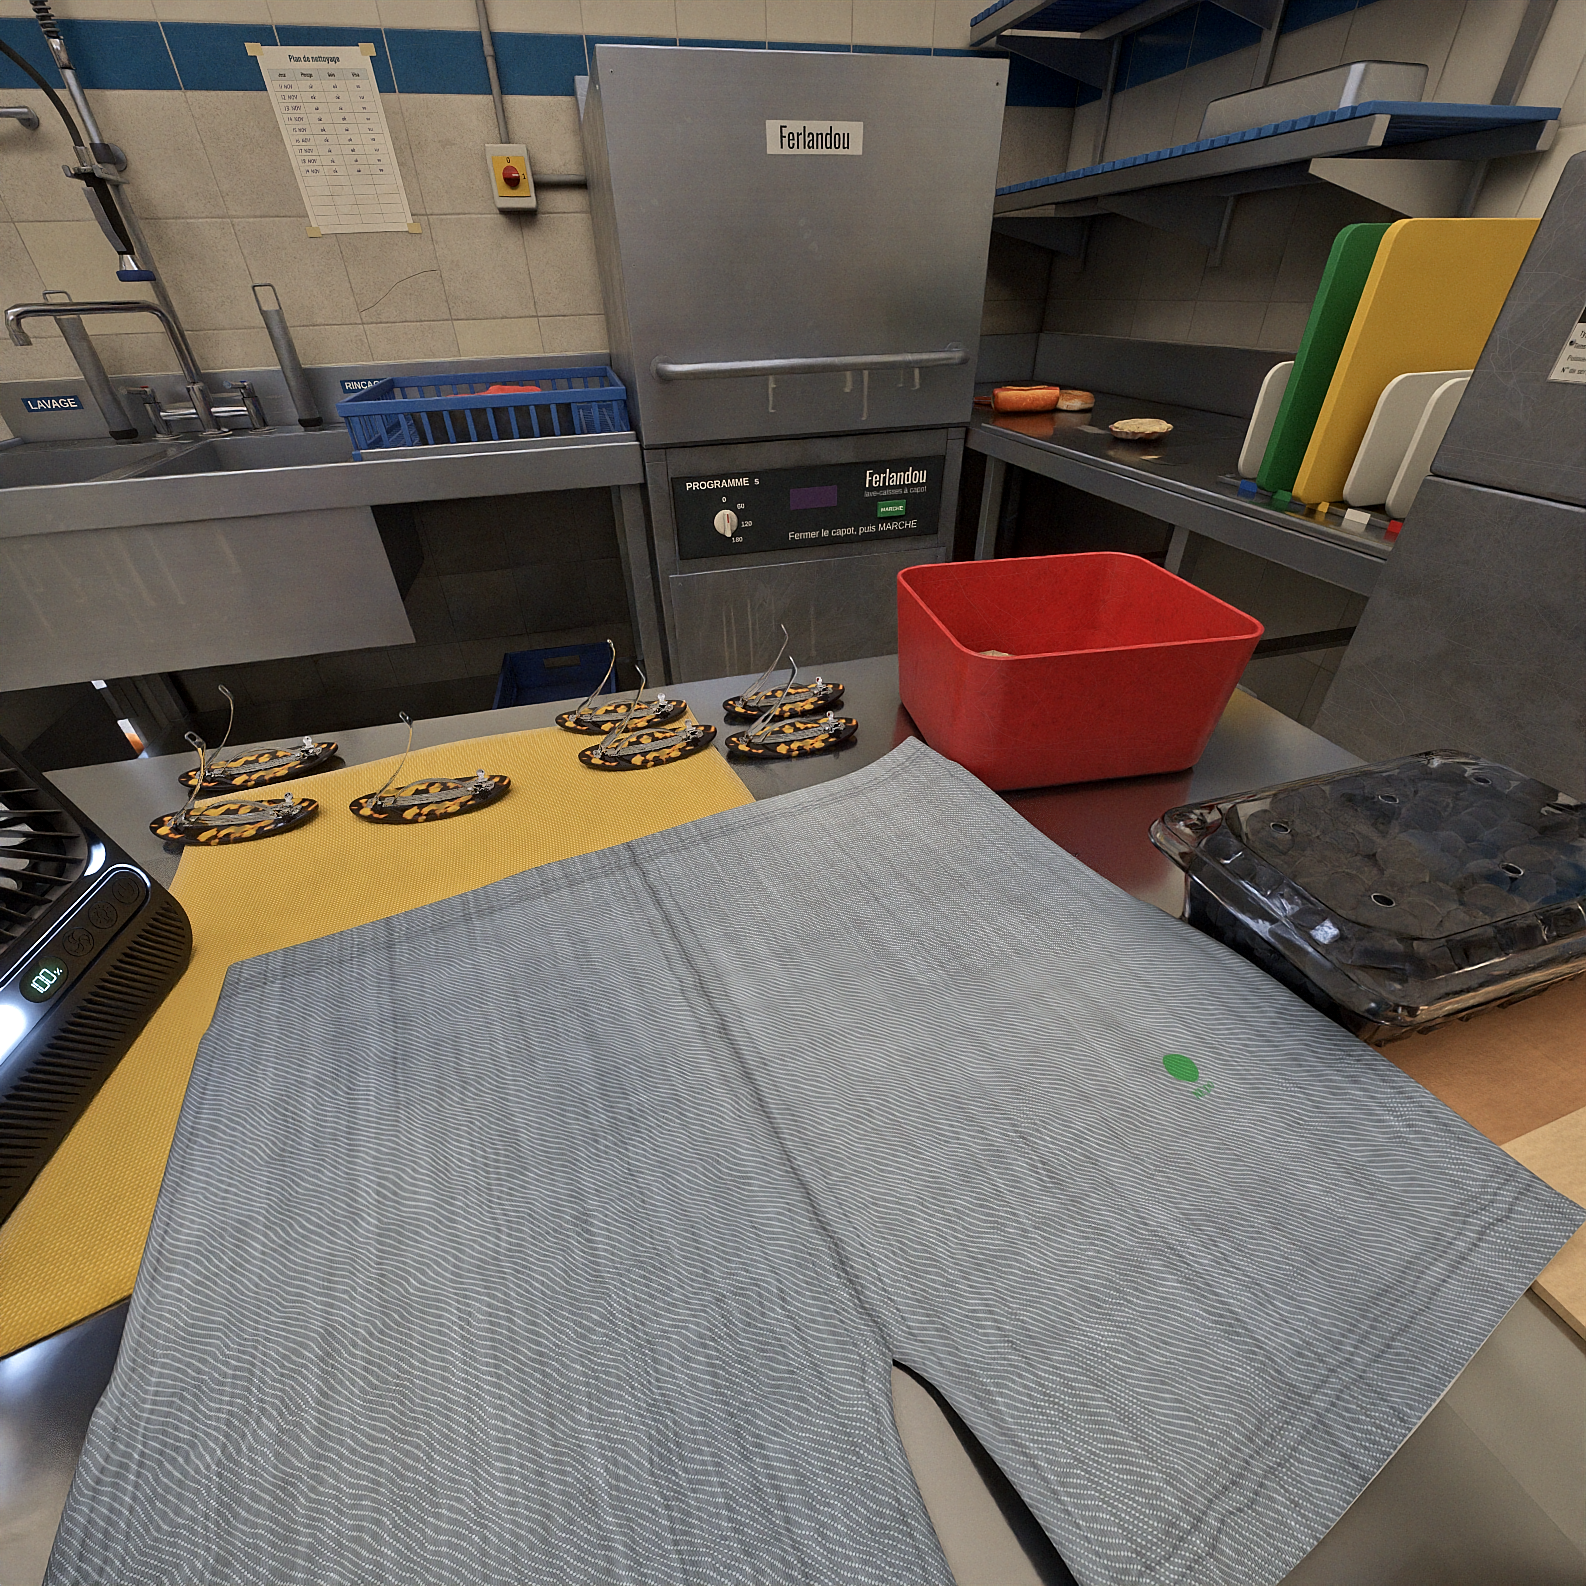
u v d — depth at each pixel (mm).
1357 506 873
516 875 360
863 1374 193
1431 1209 221
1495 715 592
